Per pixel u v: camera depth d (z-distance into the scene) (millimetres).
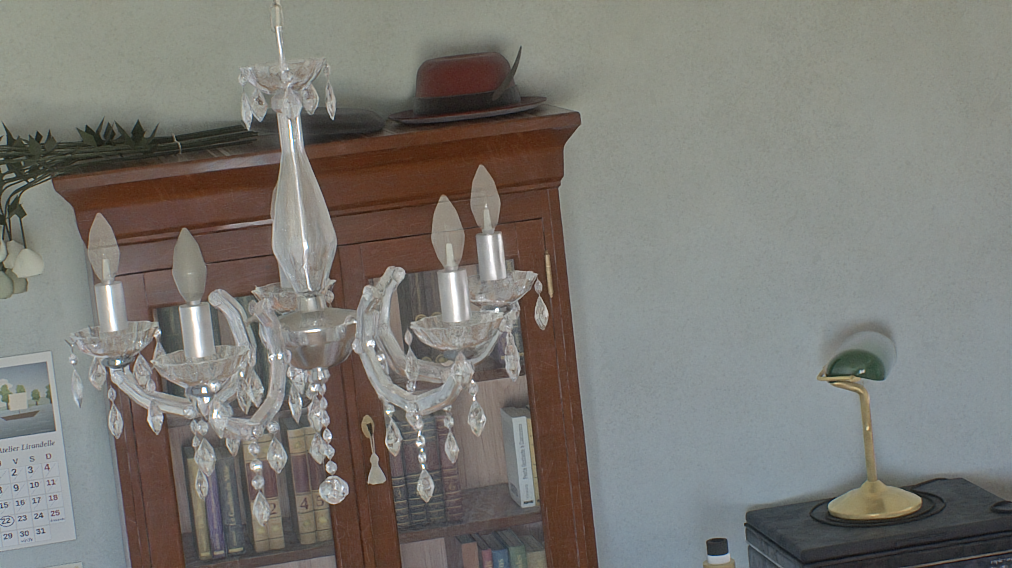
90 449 4646
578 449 4507
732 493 4924
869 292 4935
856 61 4873
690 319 4863
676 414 4880
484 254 2727
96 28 4558
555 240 4452
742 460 4920
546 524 4511
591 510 4526
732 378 4896
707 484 4911
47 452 4628
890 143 4907
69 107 4565
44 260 4588
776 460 4935
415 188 4376
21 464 4620
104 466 4656
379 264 4389
